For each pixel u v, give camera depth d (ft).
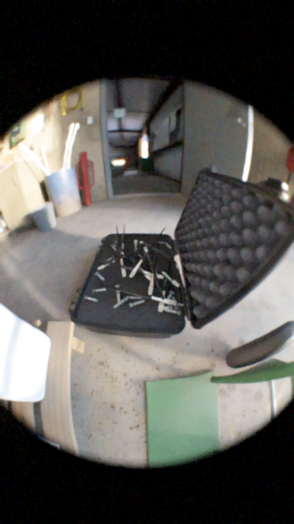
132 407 0.744
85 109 1.872
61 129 2.285
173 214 3.640
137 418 0.655
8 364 0.337
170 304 1.108
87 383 0.888
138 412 0.705
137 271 1.361
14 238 3.454
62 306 1.526
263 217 0.428
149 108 8.077
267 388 0.569
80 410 0.648
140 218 3.404
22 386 0.350
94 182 4.288
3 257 2.535
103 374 0.980
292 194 0.217
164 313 1.074
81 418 0.579
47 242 2.796
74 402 0.702
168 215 3.569
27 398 0.326
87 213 4.020
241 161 1.732
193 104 1.714
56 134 2.382
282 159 1.190
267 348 0.483
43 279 1.874
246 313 1.369
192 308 0.999
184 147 4.031
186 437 0.435
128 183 9.013
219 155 2.313
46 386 0.572
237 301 0.554
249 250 0.527
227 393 0.725
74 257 2.271
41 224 3.076
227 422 0.459
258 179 2.588
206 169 1.039
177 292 1.221
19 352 0.478
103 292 1.236
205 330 1.293
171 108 5.536
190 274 1.236
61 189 3.429
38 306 1.488
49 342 0.866
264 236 0.427
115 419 0.633
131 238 1.919
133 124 14.490
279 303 1.366
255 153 2.085
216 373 0.921
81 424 0.522
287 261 2.163
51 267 2.091
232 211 0.716
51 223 3.340
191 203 1.401
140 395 0.840
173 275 1.381
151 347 1.202
